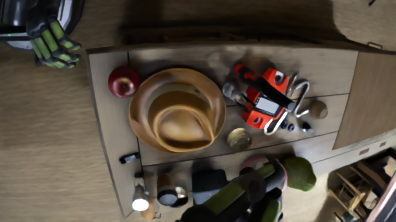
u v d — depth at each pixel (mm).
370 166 2272
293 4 1421
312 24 1527
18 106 1215
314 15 1498
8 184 1416
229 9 1335
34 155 1387
